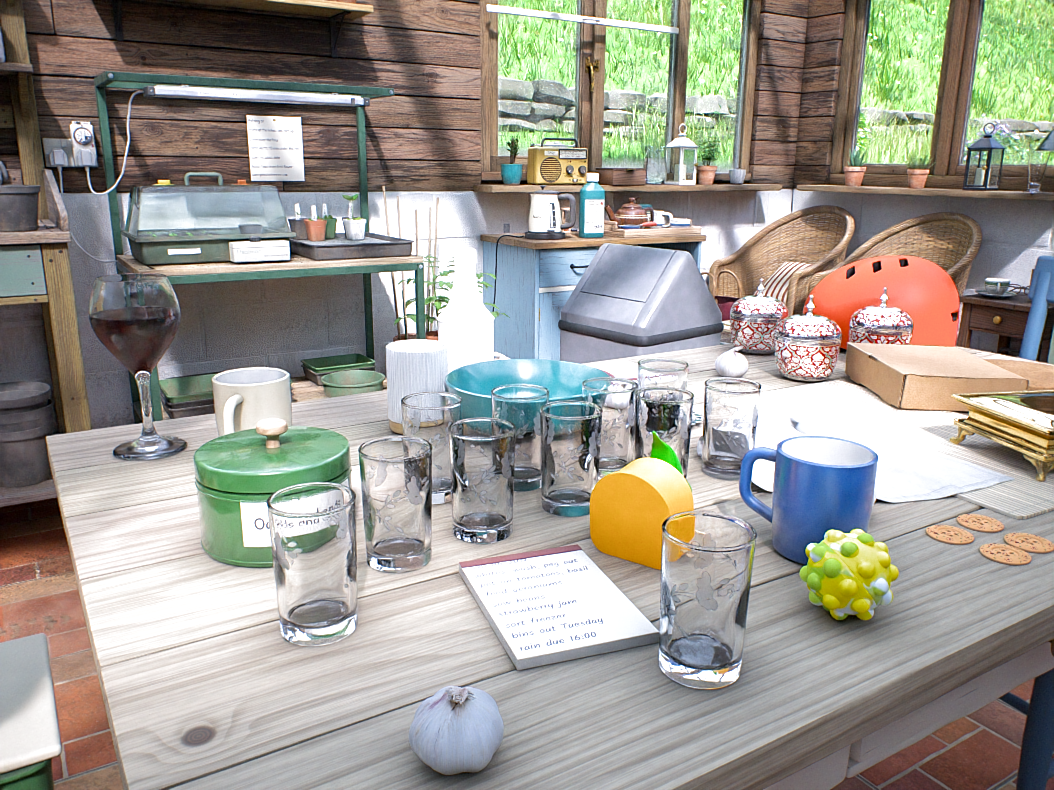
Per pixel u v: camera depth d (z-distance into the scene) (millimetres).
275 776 464
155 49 2761
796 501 703
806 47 4275
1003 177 3563
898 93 8180
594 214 3381
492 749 457
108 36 2684
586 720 514
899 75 8873
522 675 558
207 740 492
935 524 805
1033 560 732
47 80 2626
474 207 3499
